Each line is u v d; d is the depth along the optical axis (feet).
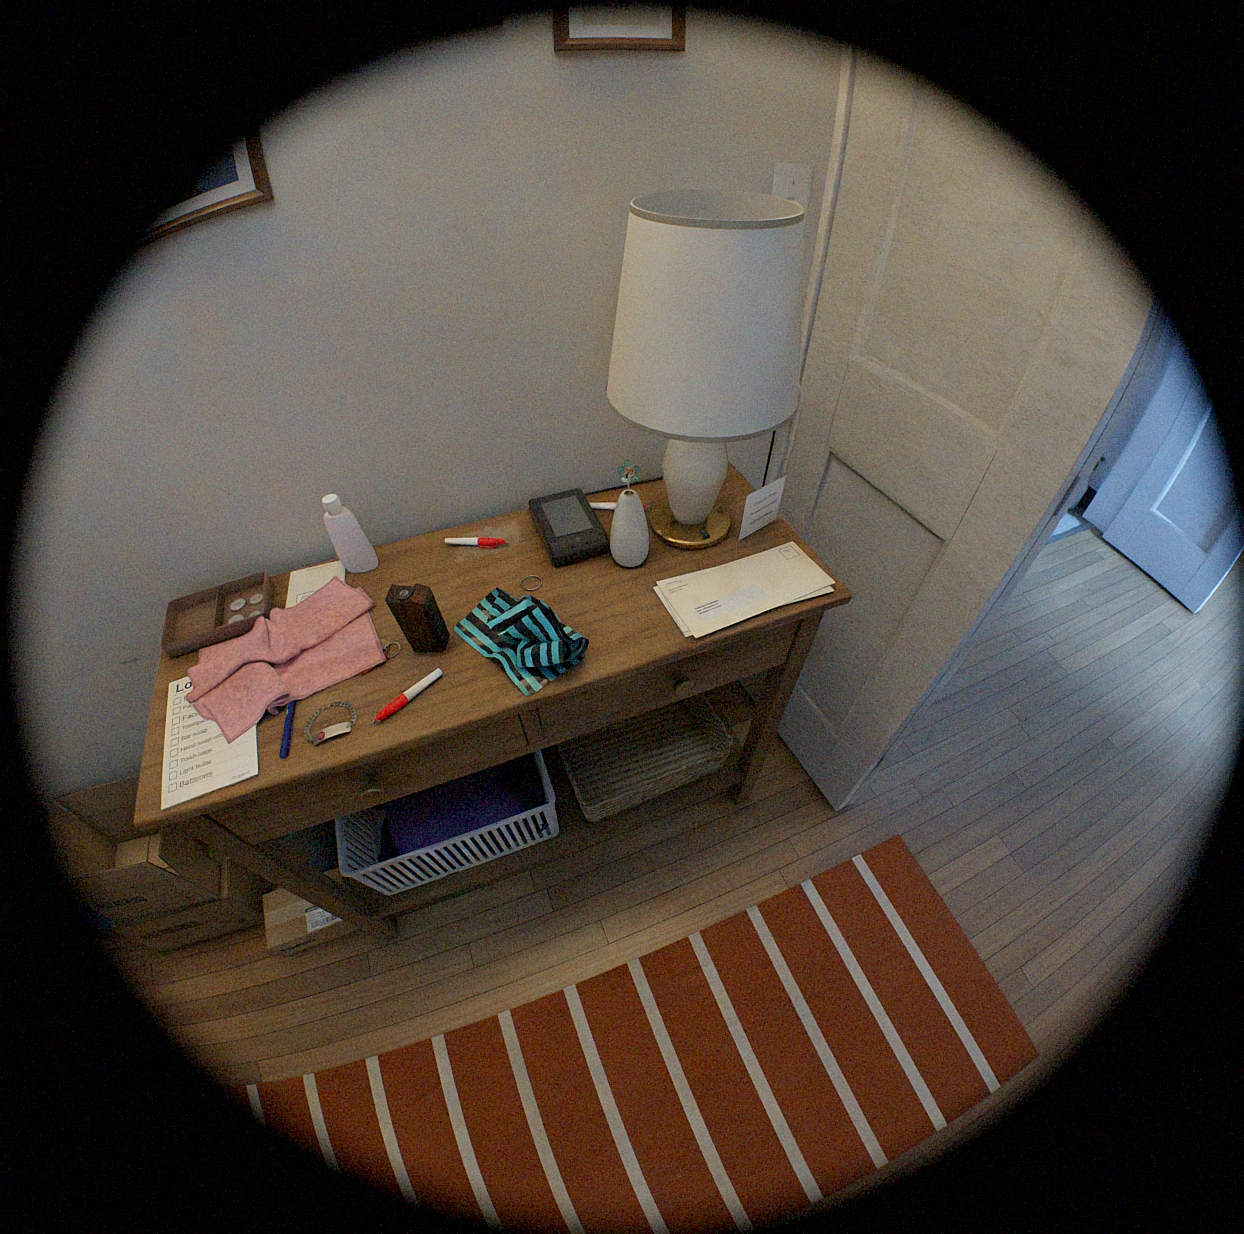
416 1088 3.231
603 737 4.383
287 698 2.182
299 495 2.575
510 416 2.720
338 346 2.175
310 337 2.104
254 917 3.797
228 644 2.411
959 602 2.643
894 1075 3.234
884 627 3.267
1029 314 1.851
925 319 2.280
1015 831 4.337
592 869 4.251
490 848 3.756
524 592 2.620
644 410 2.117
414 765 2.372
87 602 2.448
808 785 4.689
